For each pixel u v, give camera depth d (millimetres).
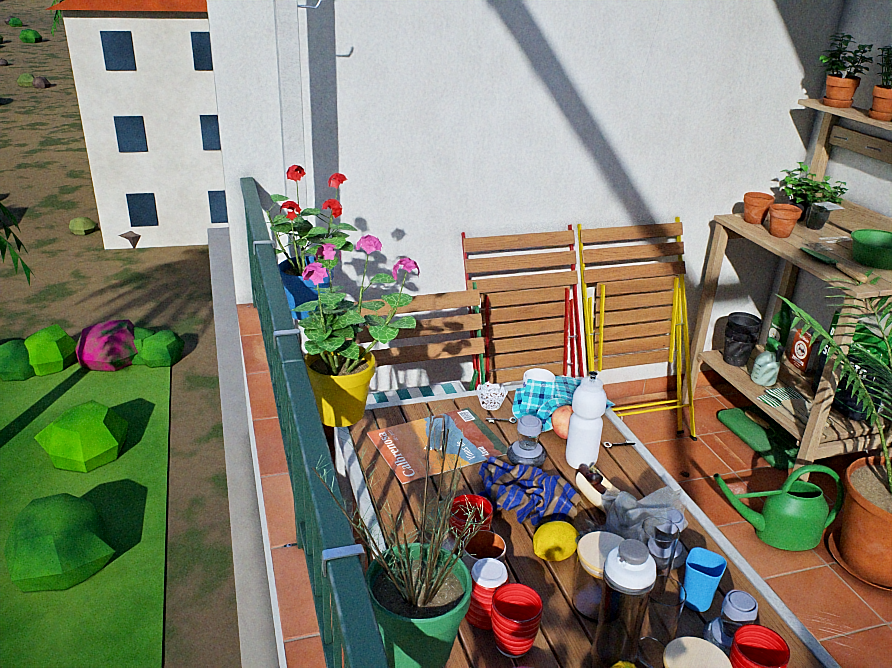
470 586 1060
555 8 2554
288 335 1542
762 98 2934
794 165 3117
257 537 2567
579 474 1663
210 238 5020
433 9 2445
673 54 2748
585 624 1355
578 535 1500
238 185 2520
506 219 2856
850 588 2440
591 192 2907
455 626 1051
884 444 2350
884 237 2659
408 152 2633
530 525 1579
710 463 3002
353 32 2408
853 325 2446
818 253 2657
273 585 1831
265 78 2396
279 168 2533
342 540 1027
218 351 3685
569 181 2859
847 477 2451
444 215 2778
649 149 2894
